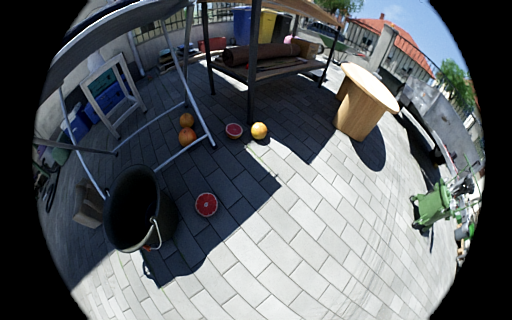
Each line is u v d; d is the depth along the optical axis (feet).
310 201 1.972
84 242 0.779
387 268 1.206
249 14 5.450
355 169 2.391
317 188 2.104
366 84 1.827
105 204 0.851
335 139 2.815
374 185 2.202
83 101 2.137
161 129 2.568
